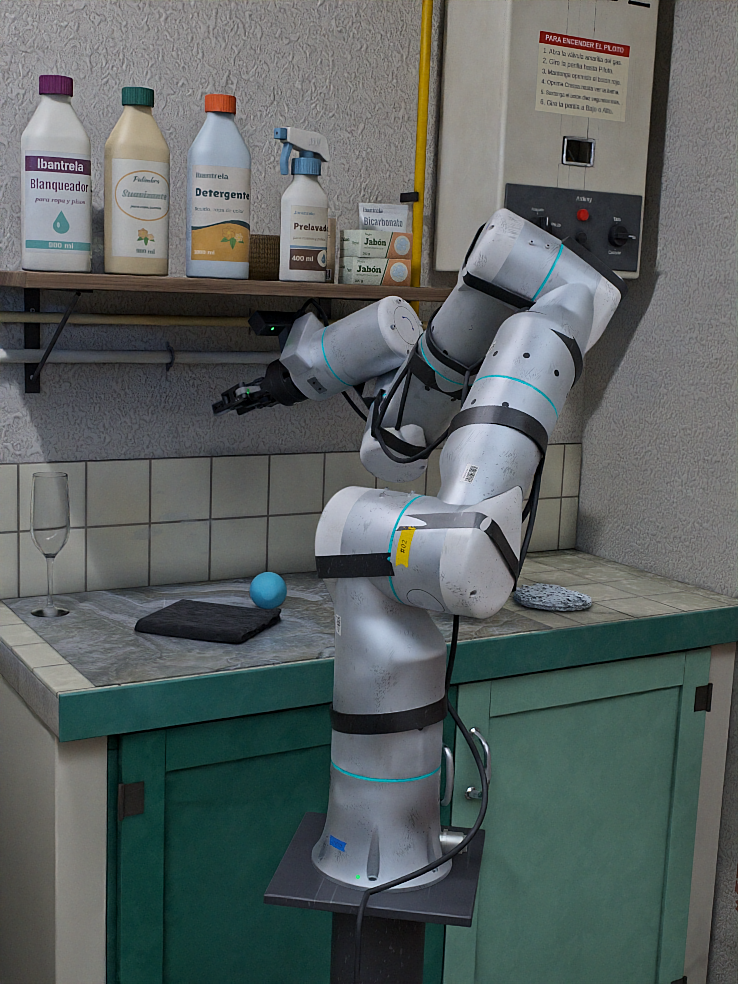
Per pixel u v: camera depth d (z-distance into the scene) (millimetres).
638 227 2303
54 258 1722
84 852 1663
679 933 2247
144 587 2129
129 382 2081
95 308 2032
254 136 2122
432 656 1359
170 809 1703
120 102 2000
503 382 1392
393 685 1344
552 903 2089
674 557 2367
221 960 1782
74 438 2049
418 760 1368
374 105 2226
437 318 1639
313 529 2288
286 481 2244
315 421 2268
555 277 1484
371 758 1360
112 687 1610
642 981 2230
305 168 1902
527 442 1369
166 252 1820
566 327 1433
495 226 1480
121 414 2083
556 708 2025
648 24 2246
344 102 2196
